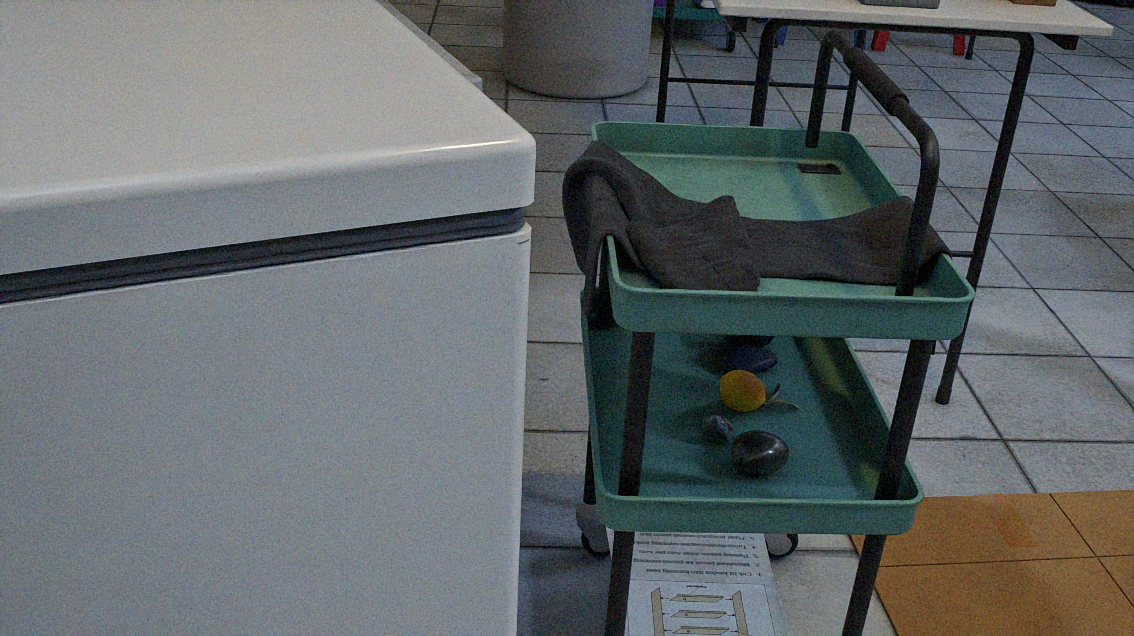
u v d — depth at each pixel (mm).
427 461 769
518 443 797
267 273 656
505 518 824
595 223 1092
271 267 658
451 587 834
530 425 1914
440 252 697
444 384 745
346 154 647
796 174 1335
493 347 747
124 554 705
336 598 793
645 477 1166
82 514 679
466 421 767
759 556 1495
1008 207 2904
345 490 752
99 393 647
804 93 3692
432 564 815
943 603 1564
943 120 3523
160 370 656
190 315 648
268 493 728
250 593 760
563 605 1535
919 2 1655
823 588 1590
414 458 764
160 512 701
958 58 4209
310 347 691
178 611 742
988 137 3400
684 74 3810
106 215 600
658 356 1385
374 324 702
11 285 599
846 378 1349
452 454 775
